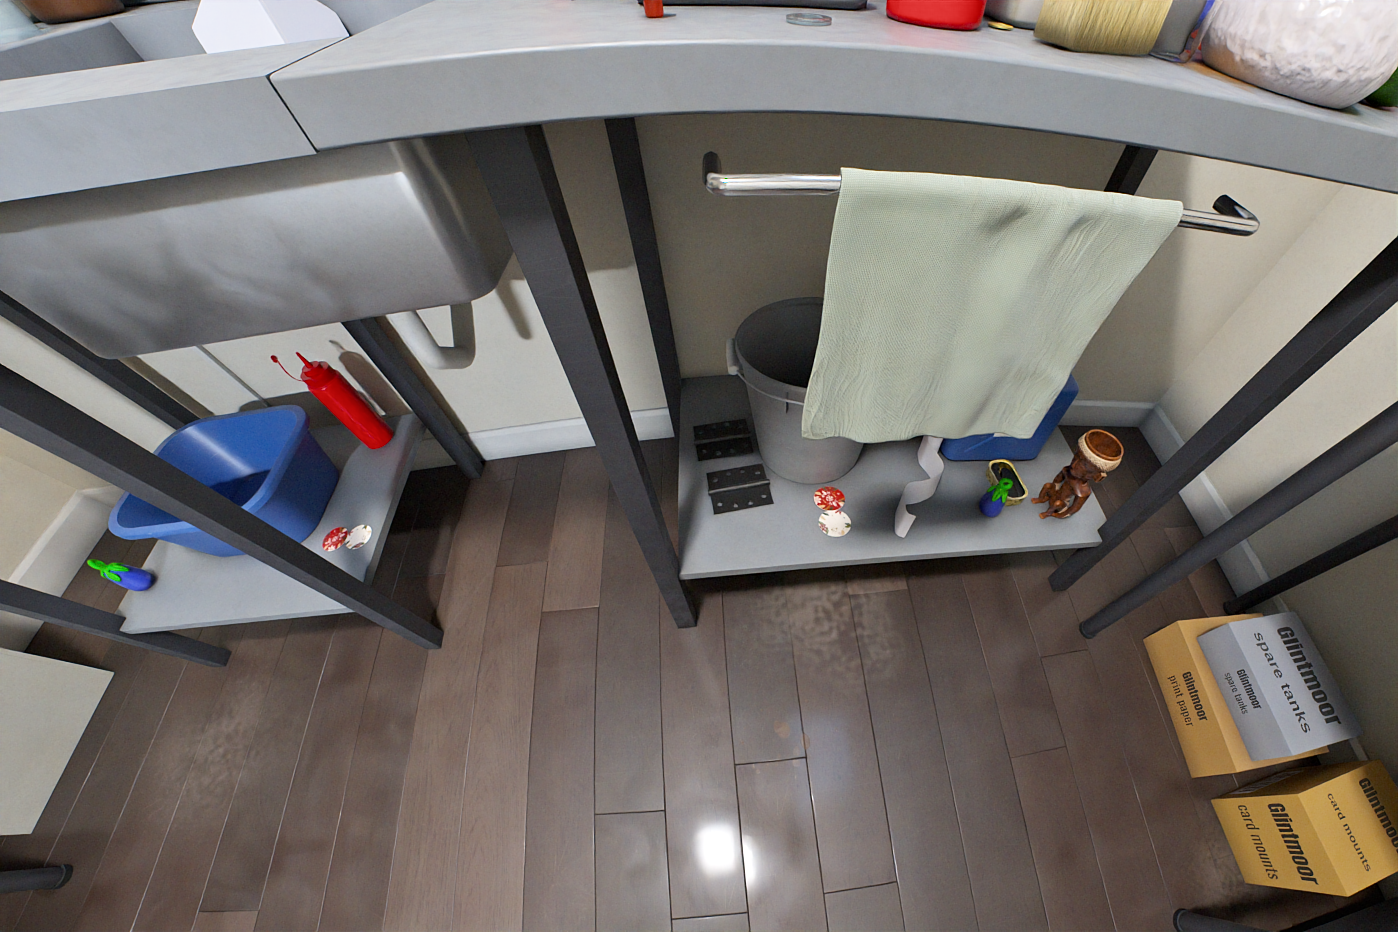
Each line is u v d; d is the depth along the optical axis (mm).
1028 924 761
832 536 862
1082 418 1330
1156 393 1262
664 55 202
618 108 220
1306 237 815
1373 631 796
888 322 321
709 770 879
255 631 953
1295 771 841
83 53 330
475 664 948
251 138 197
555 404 1100
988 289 301
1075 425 1357
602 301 880
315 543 822
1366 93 239
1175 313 1007
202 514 480
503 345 926
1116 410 1304
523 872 773
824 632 1015
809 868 804
